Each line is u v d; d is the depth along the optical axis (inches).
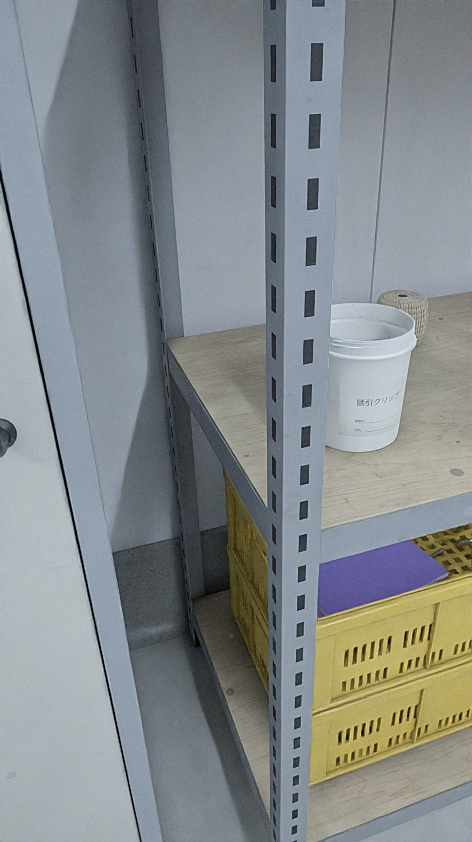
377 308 28.09
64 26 31.28
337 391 26.10
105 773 21.73
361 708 34.57
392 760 38.69
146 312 39.79
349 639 31.89
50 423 14.83
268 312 19.39
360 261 42.99
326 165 16.46
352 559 42.41
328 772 37.43
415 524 24.61
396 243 43.23
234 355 36.72
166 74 33.75
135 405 42.70
